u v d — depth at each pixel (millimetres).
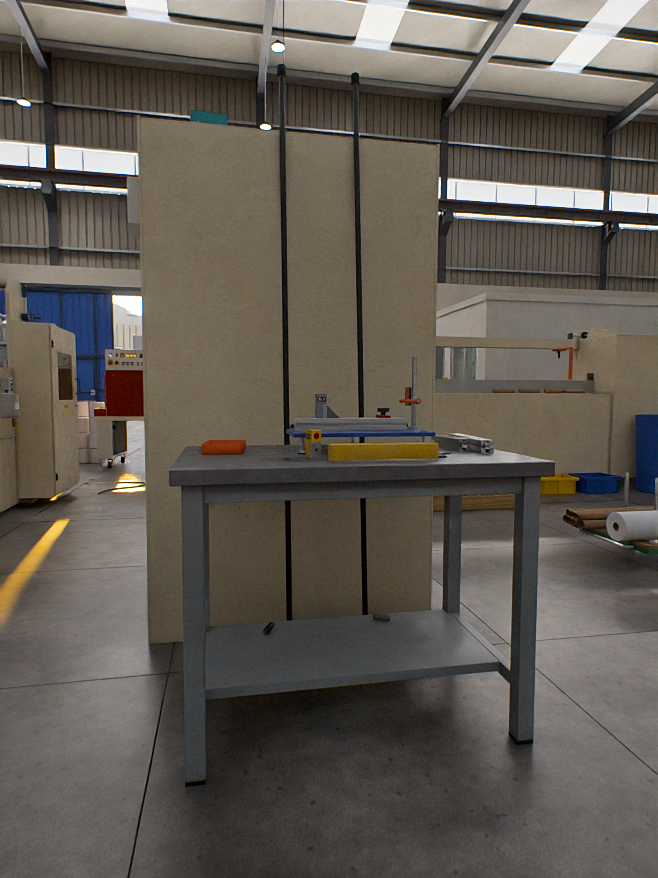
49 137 15994
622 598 2691
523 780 1418
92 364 16572
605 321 9898
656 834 1251
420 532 2361
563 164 19230
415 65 16515
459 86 17058
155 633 2180
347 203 2201
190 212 2092
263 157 2127
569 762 1489
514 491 1512
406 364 2295
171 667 1992
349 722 1662
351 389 2259
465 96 18038
